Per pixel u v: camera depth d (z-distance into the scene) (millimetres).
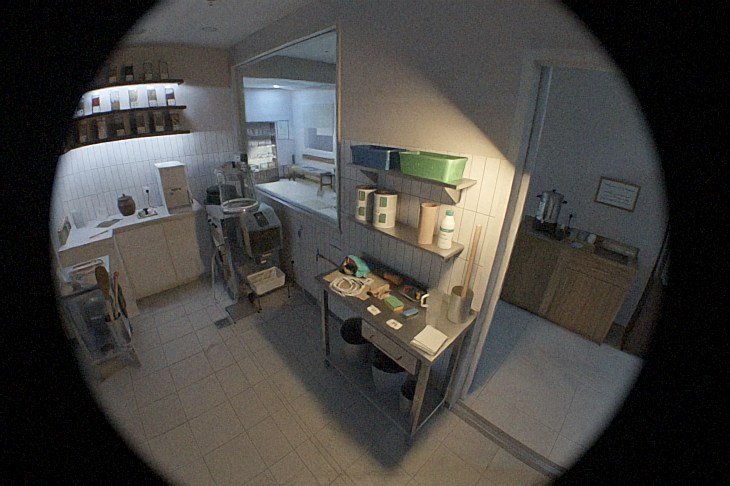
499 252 1342
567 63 902
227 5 1707
